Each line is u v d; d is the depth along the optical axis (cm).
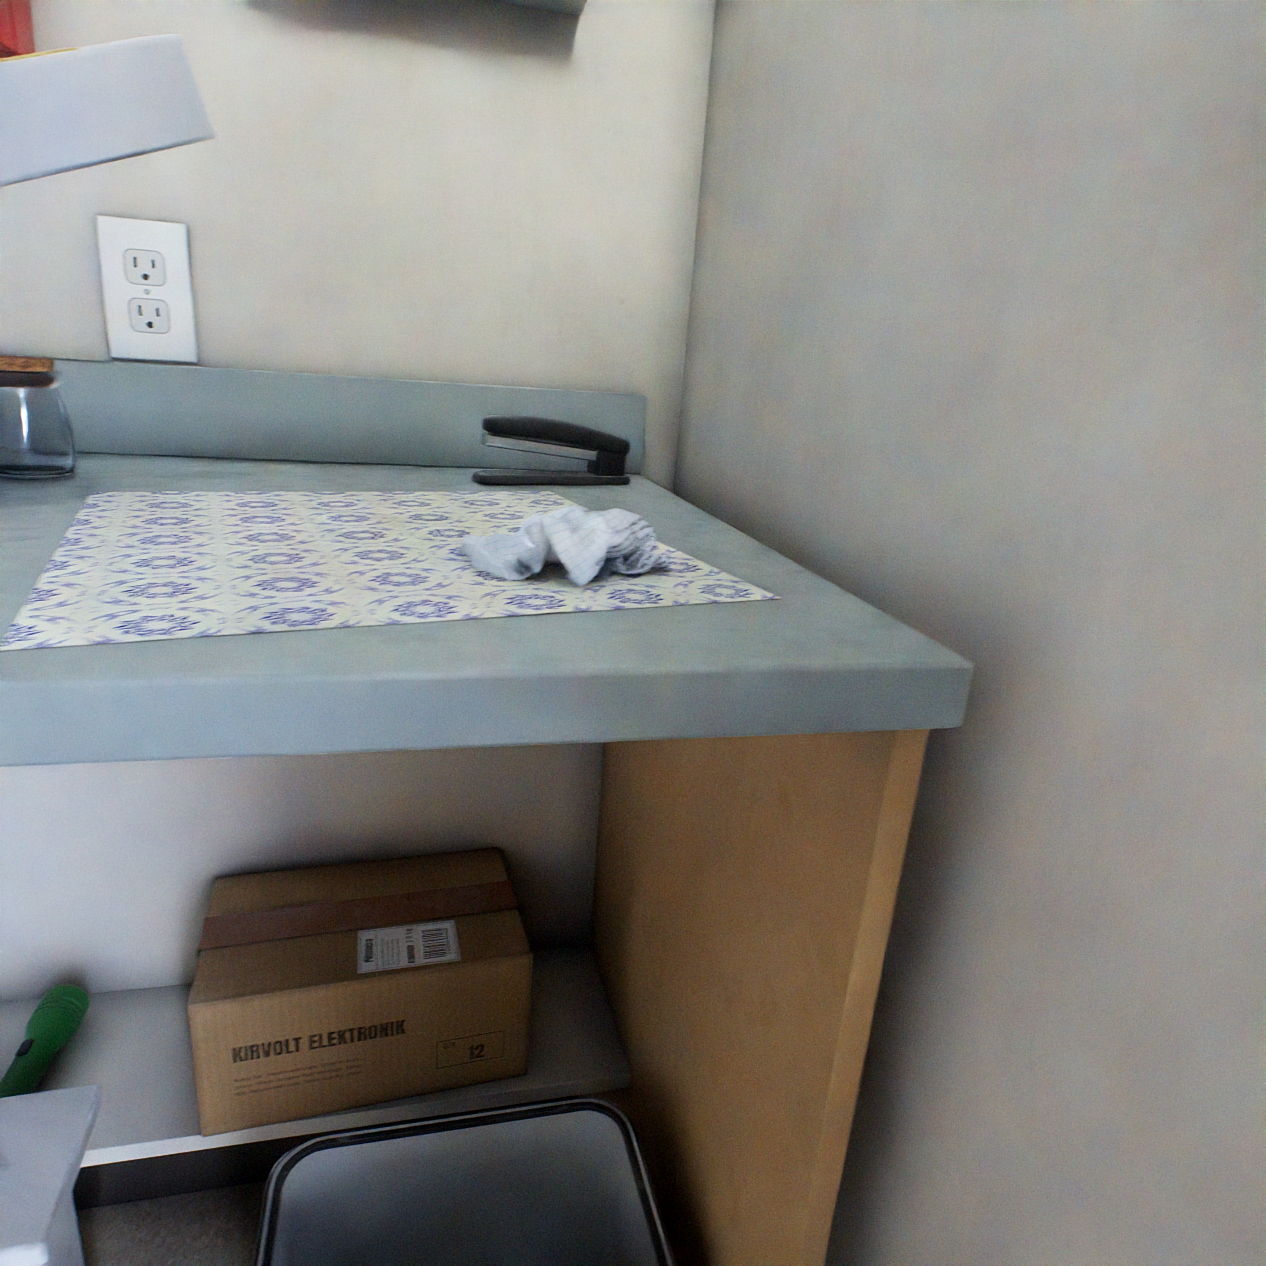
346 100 74.0
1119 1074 35.0
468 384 82.2
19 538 45.9
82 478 64.3
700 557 53.3
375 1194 72.7
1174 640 32.3
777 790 52.5
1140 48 33.5
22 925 88.8
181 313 75.4
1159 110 32.7
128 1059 85.0
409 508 61.7
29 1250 57.5
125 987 93.8
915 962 48.9
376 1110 81.5
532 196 79.8
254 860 92.7
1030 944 39.9
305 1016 76.5
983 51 42.5
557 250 81.8
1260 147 28.9
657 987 78.0
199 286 75.7
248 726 30.4
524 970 82.3
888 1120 51.8
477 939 83.2
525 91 77.0
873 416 52.8
